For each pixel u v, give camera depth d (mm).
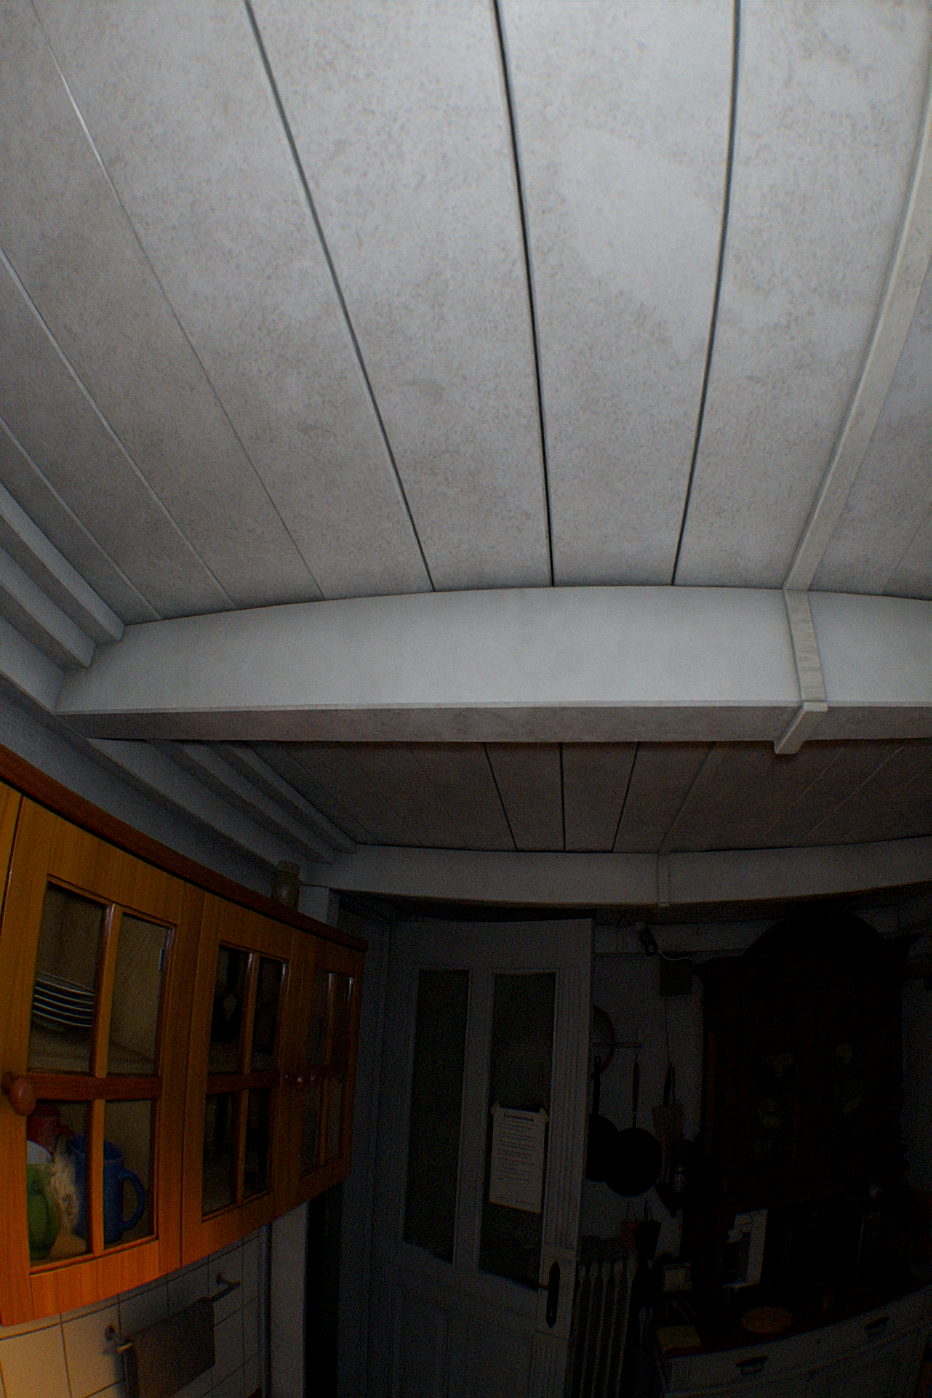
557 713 482
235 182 222
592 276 273
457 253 269
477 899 1303
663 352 307
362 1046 2140
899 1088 1503
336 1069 985
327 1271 1968
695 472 382
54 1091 348
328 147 215
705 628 468
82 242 230
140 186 210
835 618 448
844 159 172
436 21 162
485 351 323
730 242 236
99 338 293
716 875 1215
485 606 514
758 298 259
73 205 207
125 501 435
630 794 951
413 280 284
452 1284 1585
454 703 487
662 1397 1242
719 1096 1746
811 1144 1586
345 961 1057
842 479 341
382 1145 1940
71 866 409
